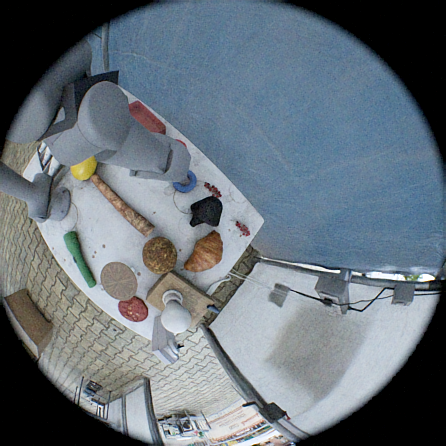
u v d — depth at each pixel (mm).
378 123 85
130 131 93
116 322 742
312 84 146
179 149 221
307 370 275
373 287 320
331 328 372
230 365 577
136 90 437
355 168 231
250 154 487
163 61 222
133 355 724
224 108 369
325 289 346
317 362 279
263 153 441
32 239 362
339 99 125
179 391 788
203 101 370
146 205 325
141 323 284
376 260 316
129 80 366
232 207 430
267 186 573
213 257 336
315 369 252
